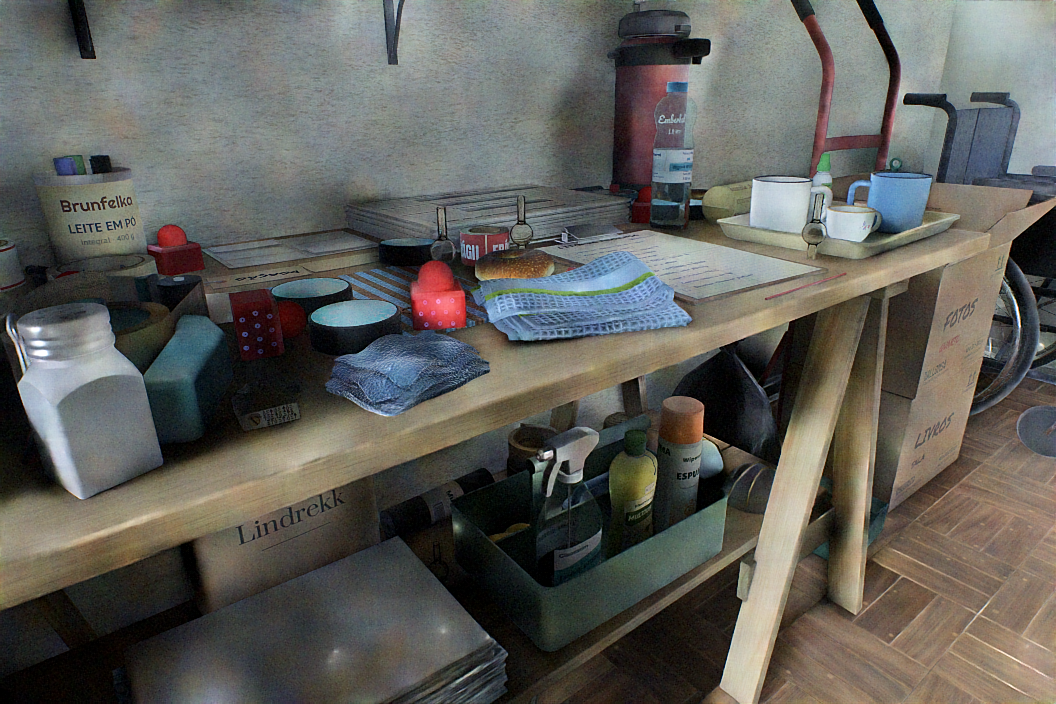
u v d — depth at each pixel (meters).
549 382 0.490
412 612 0.800
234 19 0.936
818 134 1.506
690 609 1.284
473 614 0.921
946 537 1.482
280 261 0.859
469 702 0.758
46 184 0.749
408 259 0.806
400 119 1.129
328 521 0.924
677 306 0.614
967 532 1.498
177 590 1.116
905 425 1.476
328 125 1.057
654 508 1.038
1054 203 1.456
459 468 1.432
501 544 0.912
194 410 0.398
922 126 2.334
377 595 0.828
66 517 0.336
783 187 0.902
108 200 0.775
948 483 1.686
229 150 0.978
